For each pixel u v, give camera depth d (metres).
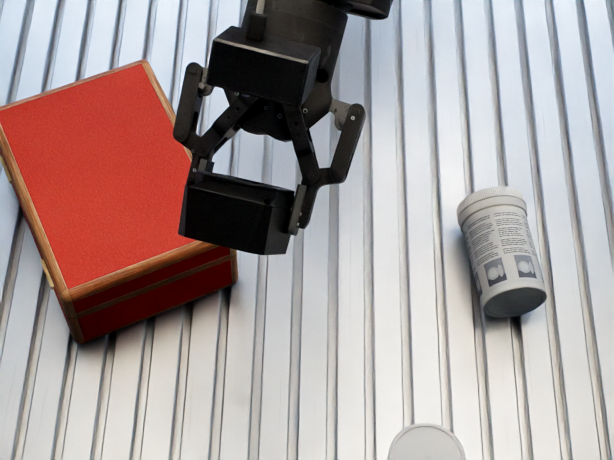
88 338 1.122
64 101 1.174
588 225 1.211
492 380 1.115
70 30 1.353
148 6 1.375
